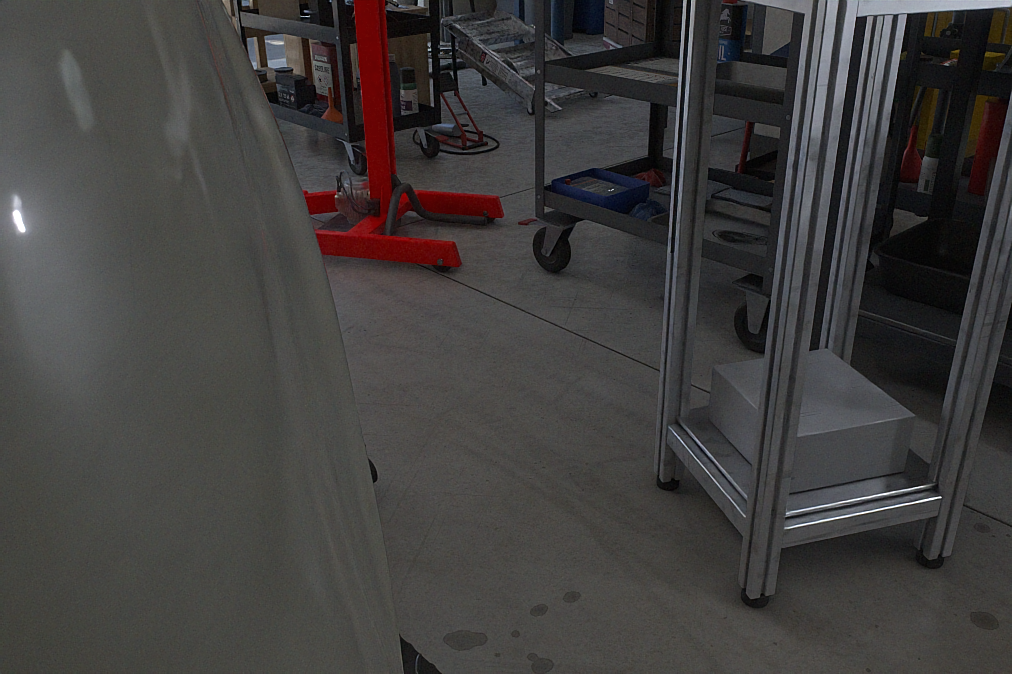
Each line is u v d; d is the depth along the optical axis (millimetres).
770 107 1862
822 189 1100
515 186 3284
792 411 1232
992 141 2335
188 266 191
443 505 1617
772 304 1193
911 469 1429
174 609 180
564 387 1984
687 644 1315
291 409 247
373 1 2506
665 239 2176
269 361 229
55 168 159
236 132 245
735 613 1368
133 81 180
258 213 255
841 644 1310
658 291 2433
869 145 1454
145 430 175
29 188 155
